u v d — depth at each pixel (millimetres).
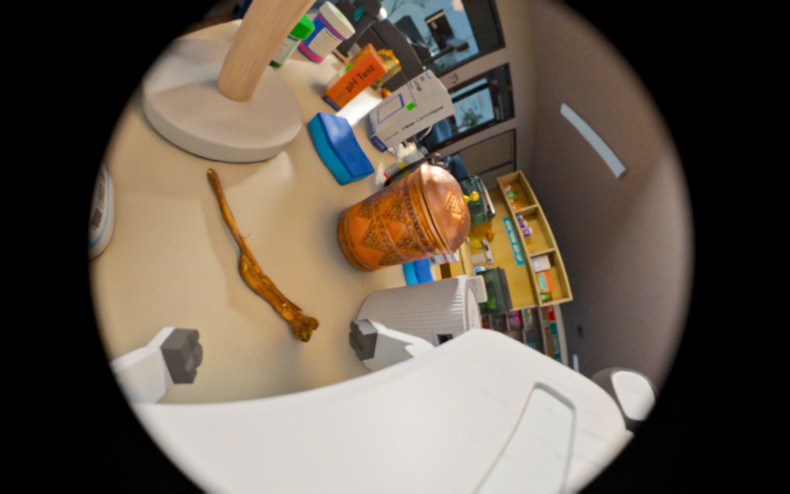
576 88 874
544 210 3156
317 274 149
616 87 464
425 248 147
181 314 57
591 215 1517
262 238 113
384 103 321
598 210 1344
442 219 125
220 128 76
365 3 204
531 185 3459
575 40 511
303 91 178
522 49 1086
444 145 2746
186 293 62
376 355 82
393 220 143
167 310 51
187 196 69
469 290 159
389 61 360
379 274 230
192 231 71
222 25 66
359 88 204
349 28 163
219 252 84
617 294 1177
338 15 141
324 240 166
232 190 97
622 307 1081
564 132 1456
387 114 298
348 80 189
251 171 112
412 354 65
